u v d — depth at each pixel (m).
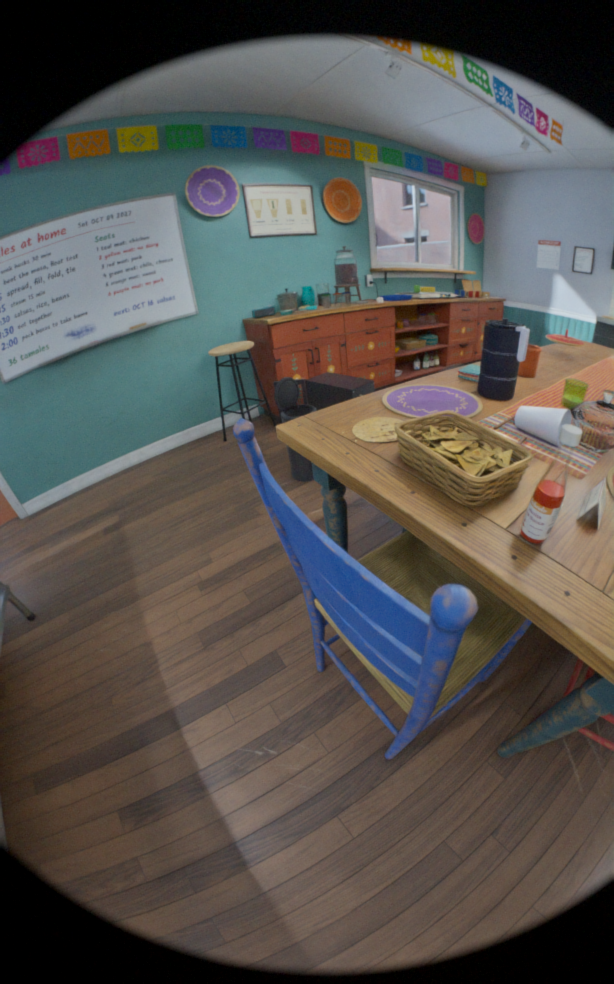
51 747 0.764
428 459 0.546
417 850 0.560
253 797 0.711
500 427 0.727
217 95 1.077
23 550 1.660
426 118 1.533
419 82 1.046
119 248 1.546
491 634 0.624
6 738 0.748
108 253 1.523
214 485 2.012
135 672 1.040
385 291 2.947
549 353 1.391
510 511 0.494
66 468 2.063
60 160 0.978
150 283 1.799
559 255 2.648
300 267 2.359
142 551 1.579
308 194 2.011
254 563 1.458
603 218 1.997
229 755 0.813
